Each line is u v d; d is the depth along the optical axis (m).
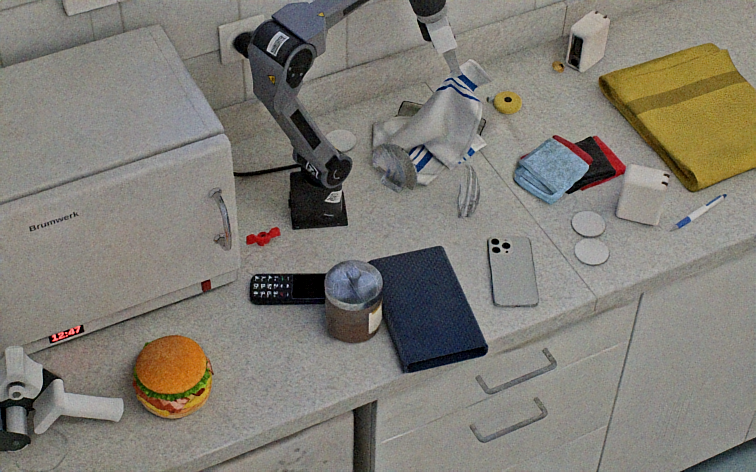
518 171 2.297
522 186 2.274
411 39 2.412
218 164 1.890
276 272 2.144
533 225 2.213
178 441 1.915
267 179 2.296
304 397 1.968
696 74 2.433
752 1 2.642
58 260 1.875
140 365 1.922
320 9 1.925
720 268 2.258
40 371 1.850
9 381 1.807
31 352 2.009
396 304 2.056
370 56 2.394
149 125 1.898
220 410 1.953
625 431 2.518
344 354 2.025
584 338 2.209
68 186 1.814
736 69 2.453
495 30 2.467
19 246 1.823
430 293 2.071
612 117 2.402
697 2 2.642
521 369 2.184
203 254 2.004
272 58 1.904
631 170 2.167
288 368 2.007
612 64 2.508
